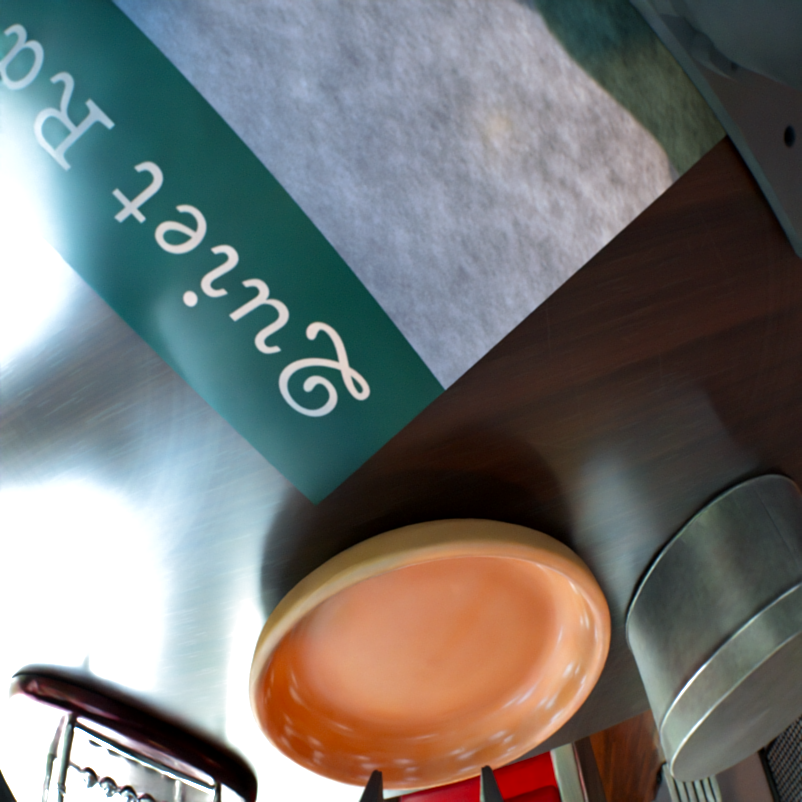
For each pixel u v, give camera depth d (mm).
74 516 190
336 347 153
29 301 142
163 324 146
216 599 217
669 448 185
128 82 109
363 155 124
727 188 130
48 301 143
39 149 115
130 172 122
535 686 248
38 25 97
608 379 168
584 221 133
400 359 155
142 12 100
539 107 118
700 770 207
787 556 167
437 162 126
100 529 194
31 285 140
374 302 146
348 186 129
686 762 195
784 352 162
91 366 157
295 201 130
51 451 173
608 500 198
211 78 112
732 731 186
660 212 136
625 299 152
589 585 180
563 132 121
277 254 137
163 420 169
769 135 105
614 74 111
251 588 214
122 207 127
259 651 191
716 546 191
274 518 194
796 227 119
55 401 162
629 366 165
